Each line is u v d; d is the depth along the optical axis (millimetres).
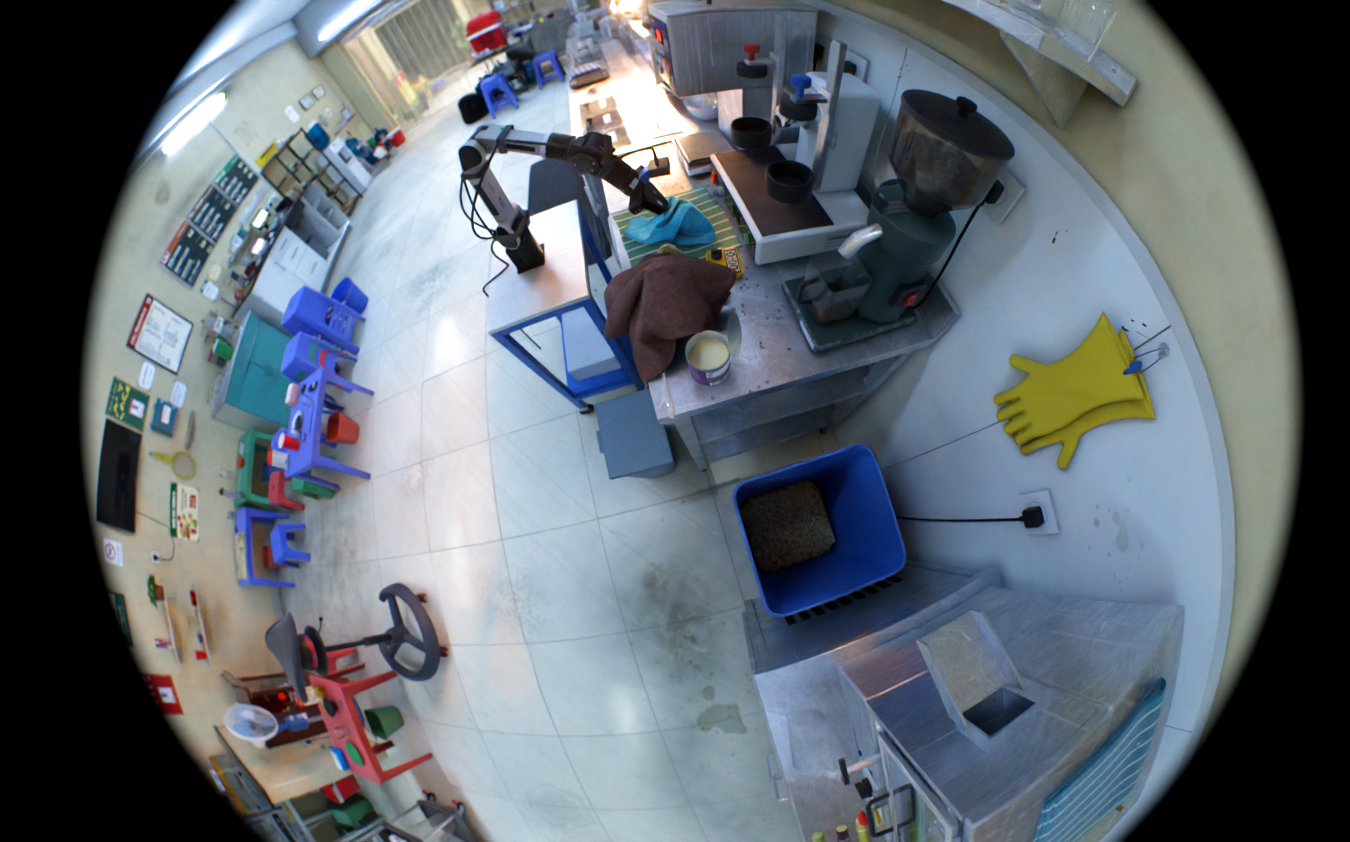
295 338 1378
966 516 657
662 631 1265
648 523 1413
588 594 1337
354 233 2616
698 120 959
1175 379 143
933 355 674
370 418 1740
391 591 1259
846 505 1047
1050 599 333
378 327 1987
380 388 1800
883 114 501
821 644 609
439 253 2130
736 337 546
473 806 911
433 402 1709
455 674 1226
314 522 1552
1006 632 338
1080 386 294
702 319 582
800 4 415
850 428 1260
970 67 261
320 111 1899
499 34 2292
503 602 1344
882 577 717
